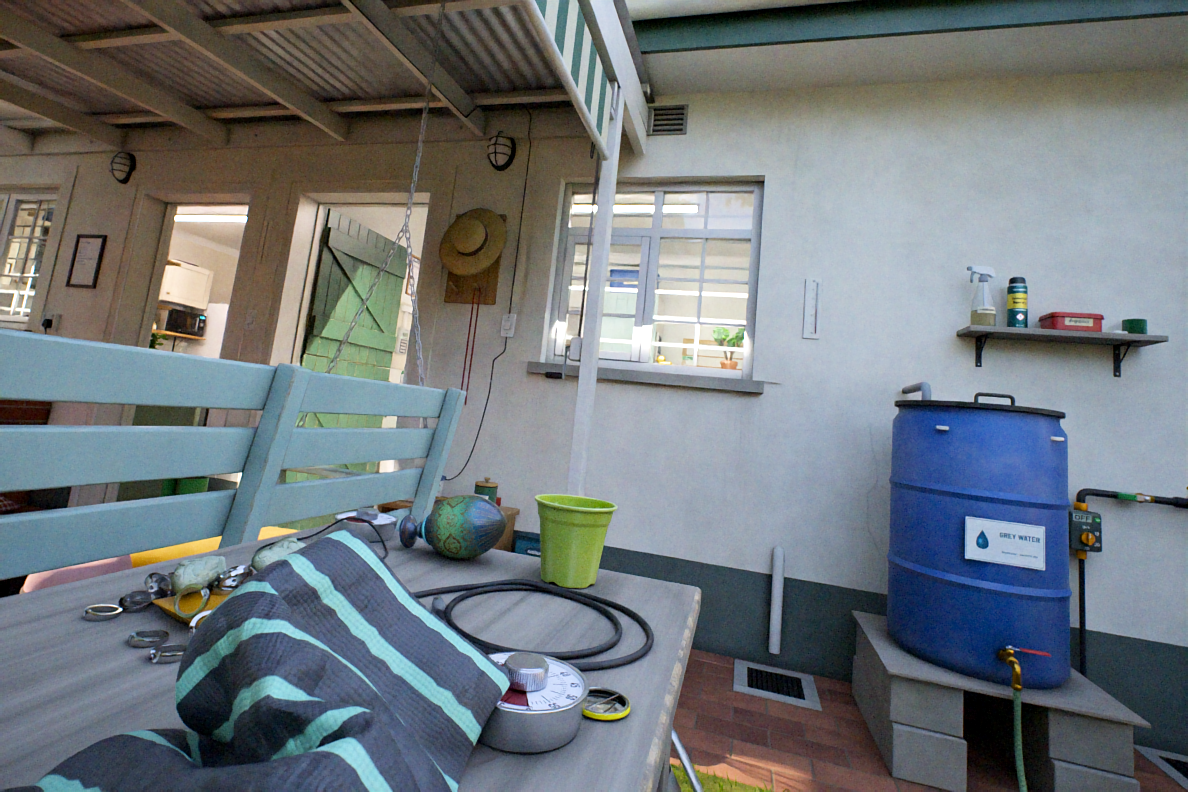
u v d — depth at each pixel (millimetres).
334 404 1133
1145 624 2088
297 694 231
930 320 2437
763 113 2777
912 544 1880
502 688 319
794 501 2465
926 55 2425
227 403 900
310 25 2446
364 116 3409
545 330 2916
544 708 324
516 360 2913
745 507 2513
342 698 243
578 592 594
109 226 3857
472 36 2514
